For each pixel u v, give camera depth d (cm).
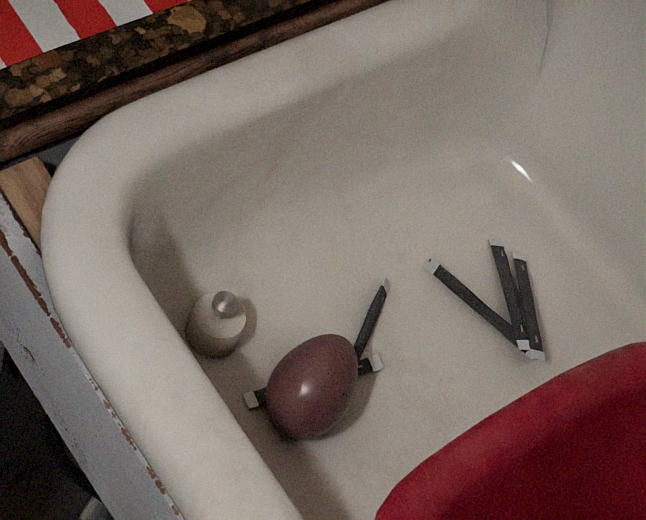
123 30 108.4
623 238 125.4
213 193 112.7
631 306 125.4
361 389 116.1
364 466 112.9
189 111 105.1
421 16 115.3
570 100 123.8
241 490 91.8
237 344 113.8
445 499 93.2
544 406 97.0
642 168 121.4
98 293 96.2
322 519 109.7
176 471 92.3
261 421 112.4
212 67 111.6
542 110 126.1
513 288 123.1
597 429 102.5
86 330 95.6
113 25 108.3
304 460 111.8
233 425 94.0
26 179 104.2
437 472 93.7
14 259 100.7
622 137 121.7
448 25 116.4
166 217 110.5
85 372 97.9
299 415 108.6
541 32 122.4
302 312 118.1
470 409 117.7
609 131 122.4
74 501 176.5
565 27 120.7
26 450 153.4
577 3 119.1
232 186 113.8
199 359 113.6
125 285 96.9
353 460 112.9
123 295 96.5
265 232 119.7
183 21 110.2
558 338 123.1
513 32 121.4
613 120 121.7
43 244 98.9
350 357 110.0
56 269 97.4
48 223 99.0
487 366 120.1
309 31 113.0
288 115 110.4
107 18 108.5
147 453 93.7
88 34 107.3
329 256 121.2
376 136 122.2
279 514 91.6
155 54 108.1
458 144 128.6
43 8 107.5
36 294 99.8
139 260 111.4
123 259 98.0
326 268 120.6
